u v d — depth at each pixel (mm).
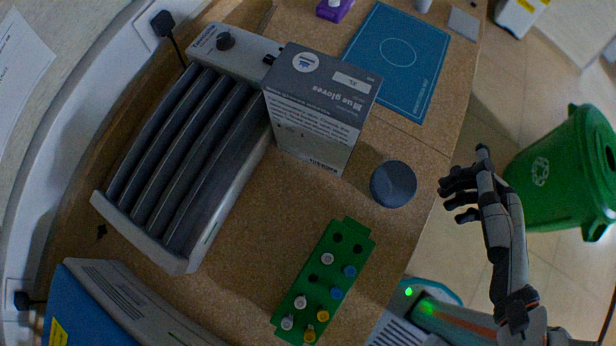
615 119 1647
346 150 371
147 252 356
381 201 460
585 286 1217
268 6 610
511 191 306
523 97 1605
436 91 548
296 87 299
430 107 537
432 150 512
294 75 303
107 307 274
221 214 433
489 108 1563
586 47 1408
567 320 1161
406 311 1012
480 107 1562
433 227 1364
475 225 1365
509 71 1663
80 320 242
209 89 470
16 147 251
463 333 600
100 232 453
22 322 256
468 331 587
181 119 423
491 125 1529
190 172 395
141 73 481
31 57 214
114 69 362
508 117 1551
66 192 407
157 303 389
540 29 1720
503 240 272
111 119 462
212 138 410
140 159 416
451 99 544
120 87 396
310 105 303
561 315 1179
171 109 435
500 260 271
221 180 427
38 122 286
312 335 344
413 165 504
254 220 475
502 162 1465
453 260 1316
